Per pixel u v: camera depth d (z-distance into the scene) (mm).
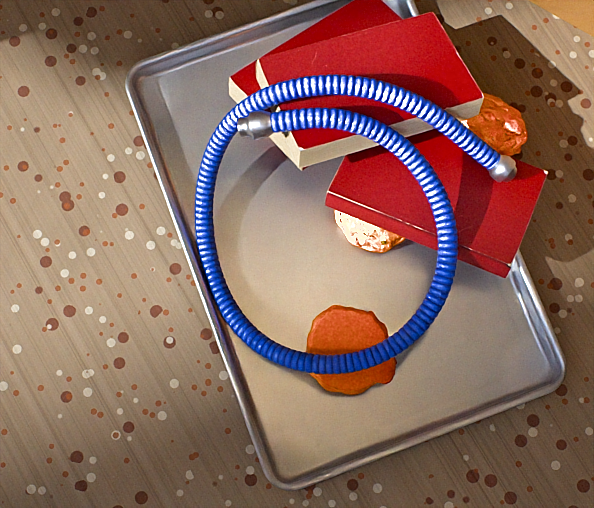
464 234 847
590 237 925
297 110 806
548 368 900
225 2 964
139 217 923
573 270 919
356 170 874
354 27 917
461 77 859
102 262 915
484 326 907
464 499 879
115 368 897
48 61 951
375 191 864
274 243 919
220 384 895
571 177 936
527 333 906
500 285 915
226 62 952
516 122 877
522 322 908
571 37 962
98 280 912
